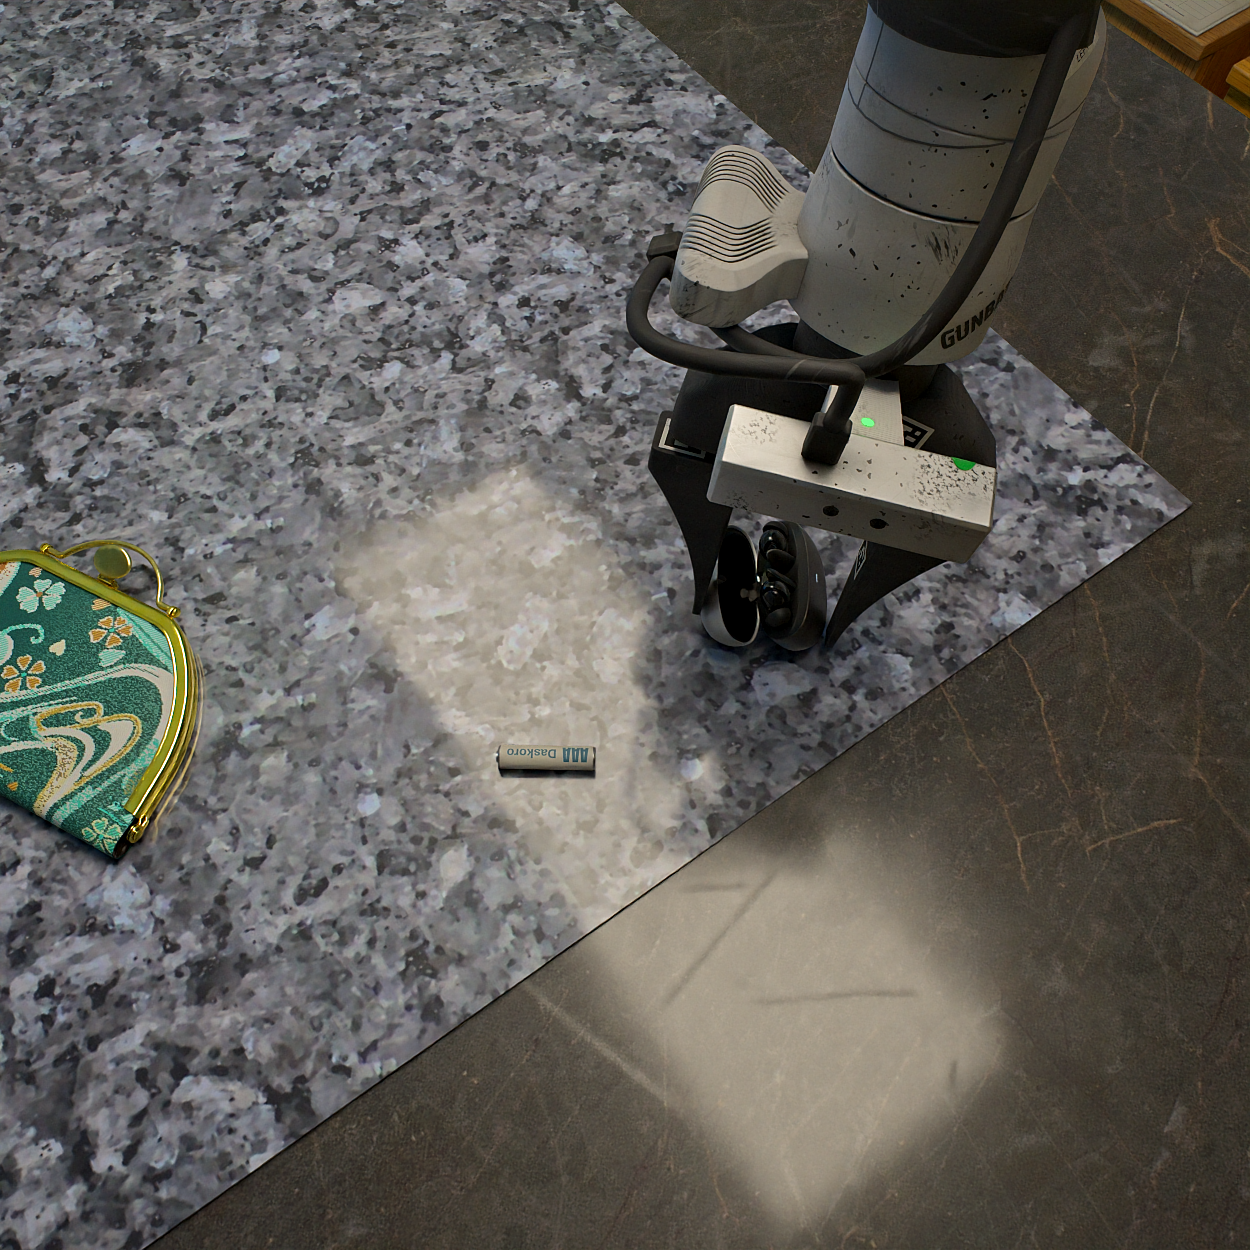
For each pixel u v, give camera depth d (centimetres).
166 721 52.8
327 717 54.2
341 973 48.6
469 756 53.3
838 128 36.6
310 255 68.6
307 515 59.7
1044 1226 44.3
